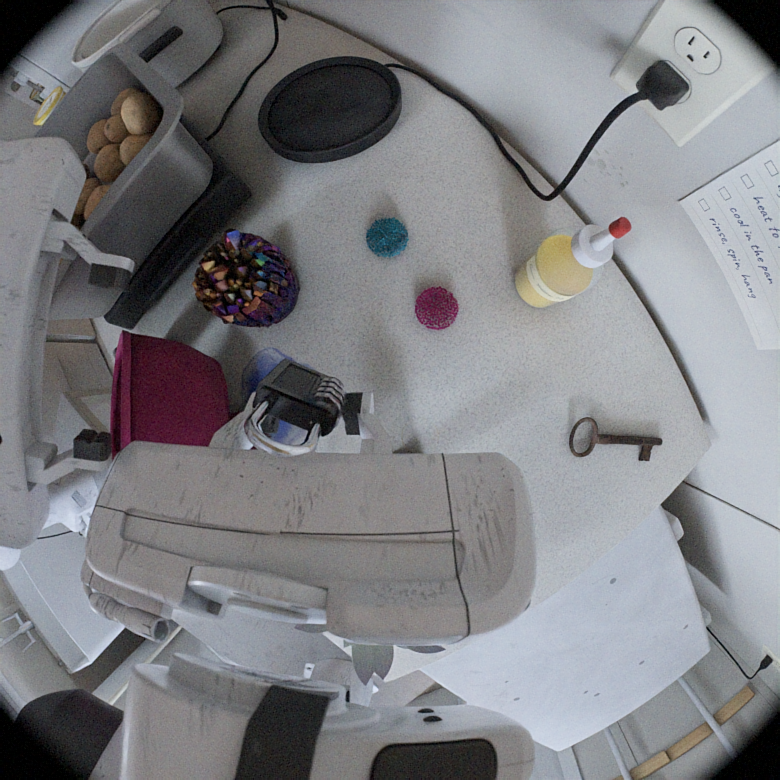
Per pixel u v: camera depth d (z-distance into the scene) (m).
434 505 0.116
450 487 0.121
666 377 0.309
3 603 0.516
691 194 0.166
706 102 0.092
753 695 0.240
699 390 0.310
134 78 0.210
